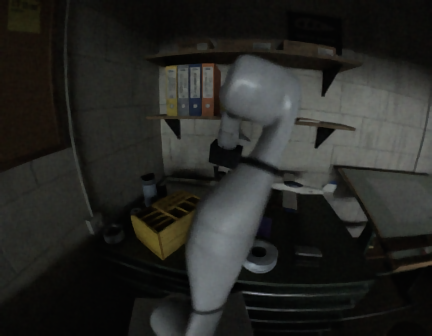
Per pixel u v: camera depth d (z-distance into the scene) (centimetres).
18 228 37.3
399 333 32.1
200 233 20.3
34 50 35.8
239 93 19.9
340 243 72.0
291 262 65.4
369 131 107.7
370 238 82.8
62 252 54.5
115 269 76.3
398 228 62.4
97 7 55.9
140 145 114.0
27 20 29.3
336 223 87.4
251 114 22.1
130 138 102.1
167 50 119.0
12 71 30.8
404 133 99.5
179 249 74.1
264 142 22.1
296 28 96.3
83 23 52.2
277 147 20.3
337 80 102.3
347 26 86.5
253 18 100.0
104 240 74.5
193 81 96.7
